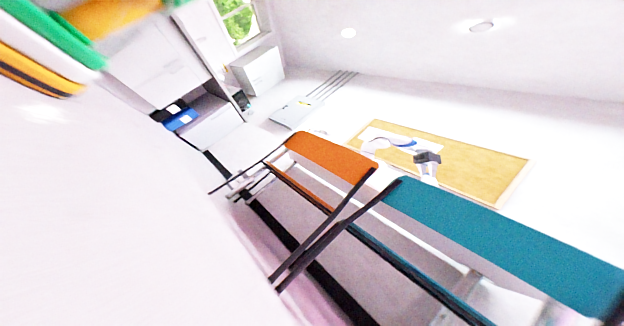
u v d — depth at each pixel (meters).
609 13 0.888
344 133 1.645
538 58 1.151
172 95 1.523
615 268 0.397
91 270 0.235
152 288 0.274
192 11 1.763
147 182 0.549
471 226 0.522
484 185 1.025
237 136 2.192
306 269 1.056
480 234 0.506
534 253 0.450
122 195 0.410
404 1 1.373
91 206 0.322
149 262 0.310
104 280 0.236
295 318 0.502
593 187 0.879
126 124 0.908
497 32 1.181
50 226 0.244
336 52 2.161
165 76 1.394
